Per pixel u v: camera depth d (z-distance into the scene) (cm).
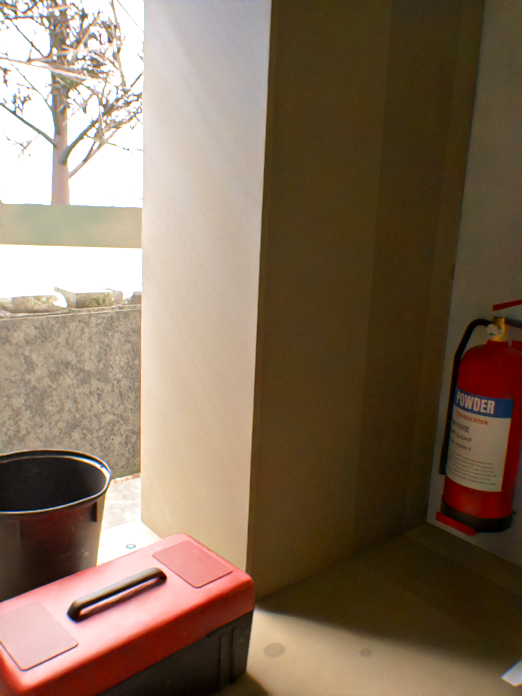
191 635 95.1
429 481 158.5
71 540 110.2
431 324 145.6
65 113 2691.9
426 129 130.7
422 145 130.9
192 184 122.8
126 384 297.9
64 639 86.7
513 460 130.2
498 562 144.5
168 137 127.6
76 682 82.1
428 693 104.3
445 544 151.3
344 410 132.0
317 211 115.9
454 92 134.1
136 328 295.3
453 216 142.7
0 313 257.8
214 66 113.5
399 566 141.1
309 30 106.4
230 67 110.1
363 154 120.5
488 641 117.7
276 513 125.1
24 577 108.1
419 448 152.7
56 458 129.7
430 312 144.4
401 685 105.8
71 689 81.7
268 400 117.5
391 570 139.4
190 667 96.5
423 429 152.2
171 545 111.4
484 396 127.0
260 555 124.6
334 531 138.1
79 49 1075.9
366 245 126.1
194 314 127.1
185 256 127.4
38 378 270.0
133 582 97.6
